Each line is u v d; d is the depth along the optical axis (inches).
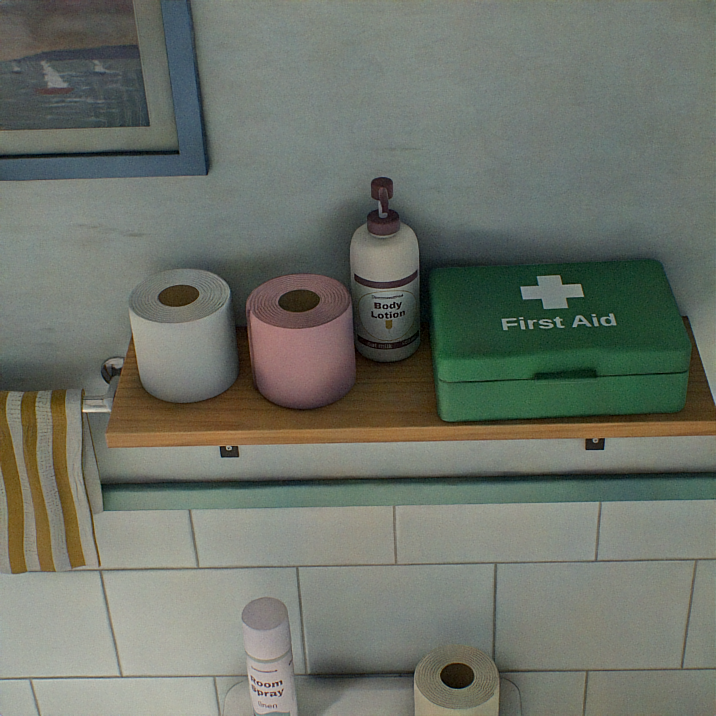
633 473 66.55
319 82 55.29
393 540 68.78
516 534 68.43
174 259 60.14
